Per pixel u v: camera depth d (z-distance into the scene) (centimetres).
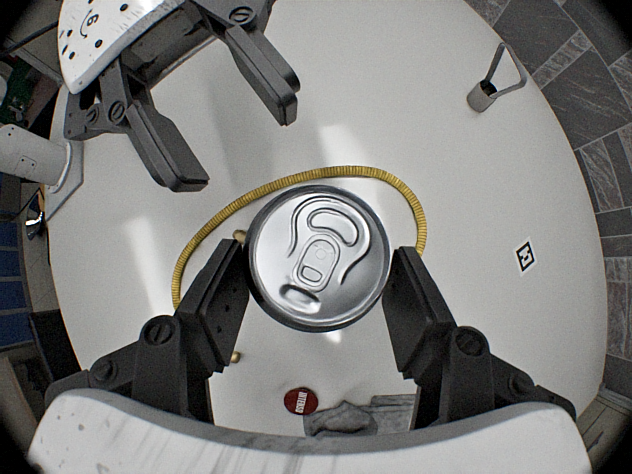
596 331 25.7
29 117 129.7
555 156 29.3
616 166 18.9
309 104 31.5
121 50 5.7
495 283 28.4
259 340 29.2
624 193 18.4
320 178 30.5
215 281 6.7
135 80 7.5
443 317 5.5
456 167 29.9
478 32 32.0
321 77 31.8
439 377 5.3
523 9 21.0
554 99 28.0
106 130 7.8
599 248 27.2
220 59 33.1
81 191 32.6
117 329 30.1
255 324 29.4
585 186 28.5
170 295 30.2
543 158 29.4
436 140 30.3
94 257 31.3
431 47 31.8
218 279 6.8
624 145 15.4
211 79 32.8
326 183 30.5
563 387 25.3
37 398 79.4
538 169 29.3
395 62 31.7
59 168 30.0
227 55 33.1
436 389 5.5
